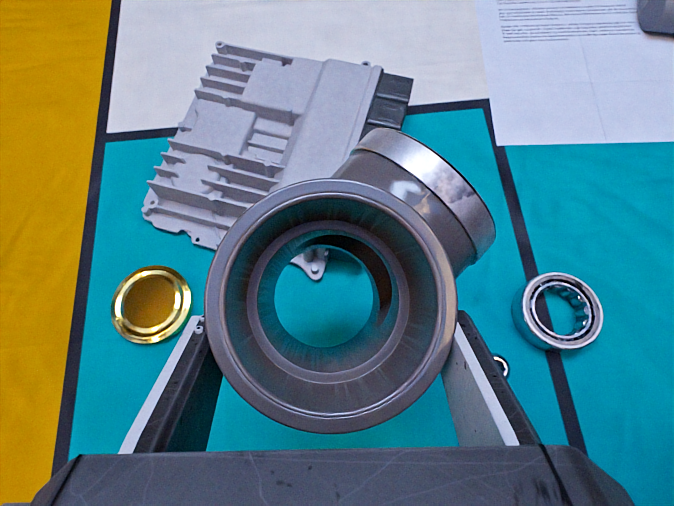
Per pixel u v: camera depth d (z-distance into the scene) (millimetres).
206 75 448
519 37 462
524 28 466
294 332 360
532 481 71
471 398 110
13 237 399
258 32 477
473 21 472
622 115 423
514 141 417
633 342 348
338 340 356
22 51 479
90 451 333
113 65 468
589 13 470
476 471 72
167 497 70
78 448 334
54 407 345
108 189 414
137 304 363
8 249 395
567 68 445
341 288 372
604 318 355
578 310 349
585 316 342
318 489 70
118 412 342
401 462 74
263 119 419
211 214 388
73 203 410
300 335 359
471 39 464
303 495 69
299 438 331
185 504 69
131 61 469
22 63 473
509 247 380
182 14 490
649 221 384
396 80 396
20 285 383
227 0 496
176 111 443
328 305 367
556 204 393
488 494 69
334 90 395
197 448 113
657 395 334
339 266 379
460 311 136
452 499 68
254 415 338
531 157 411
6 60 475
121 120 442
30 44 482
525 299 340
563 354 347
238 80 426
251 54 430
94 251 392
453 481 71
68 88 459
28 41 484
